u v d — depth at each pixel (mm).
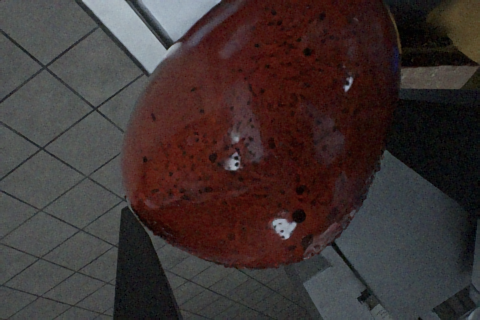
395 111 89
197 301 2564
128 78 1287
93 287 1999
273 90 75
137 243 81
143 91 92
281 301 3153
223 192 77
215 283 2493
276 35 78
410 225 415
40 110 1235
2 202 1413
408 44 213
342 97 76
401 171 324
